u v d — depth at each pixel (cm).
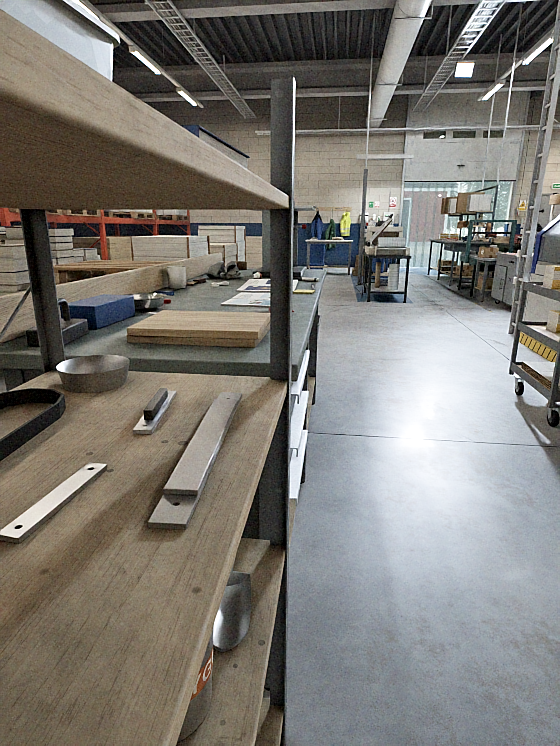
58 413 64.1
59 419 64.0
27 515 41.7
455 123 1289.0
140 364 94.5
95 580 34.9
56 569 36.0
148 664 28.2
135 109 17.2
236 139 1379.5
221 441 56.5
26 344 104.8
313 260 1292.2
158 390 69.5
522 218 1344.0
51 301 82.3
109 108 15.3
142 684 27.0
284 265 75.4
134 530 40.6
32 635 30.2
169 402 69.3
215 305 158.6
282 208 70.2
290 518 160.0
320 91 1133.9
